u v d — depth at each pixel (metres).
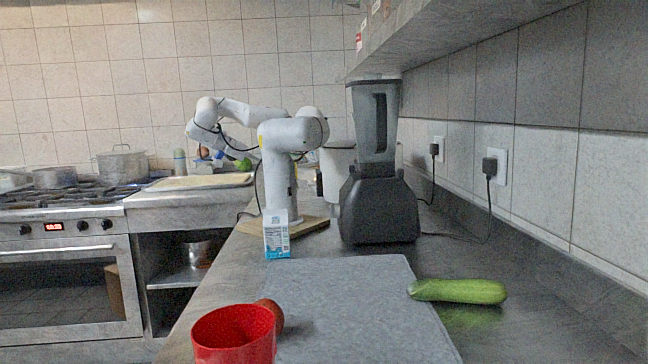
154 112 2.321
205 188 1.855
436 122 1.324
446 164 1.251
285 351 0.561
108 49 2.240
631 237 0.538
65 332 1.826
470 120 1.048
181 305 2.211
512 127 0.835
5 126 2.291
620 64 0.539
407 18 0.525
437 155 1.300
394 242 0.998
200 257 2.055
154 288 1.859
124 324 1.834
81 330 1.828
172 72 2.283
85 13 2.197
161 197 1.721
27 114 2.285
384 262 0.864
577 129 0.634
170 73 2.284
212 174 2.195
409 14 0.515
